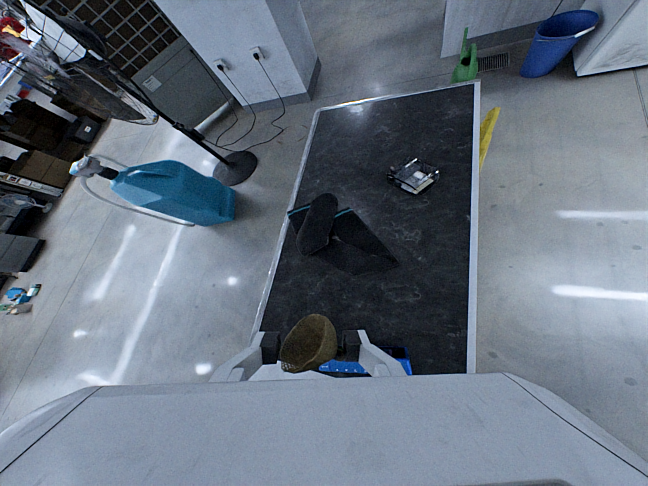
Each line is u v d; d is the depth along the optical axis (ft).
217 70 5.822
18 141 12.342
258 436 0.212
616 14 3.312
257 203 5.771
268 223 5.419
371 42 6.435
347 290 1.308
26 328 7.354
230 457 0.194
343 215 1.451
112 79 3.539
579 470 0.189
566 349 2.962
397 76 5.645
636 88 3.740
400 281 1.227
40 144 11.872
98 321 6.278
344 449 0.202
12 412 6.187
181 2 4.393
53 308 7.227
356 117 1.750
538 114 4.138
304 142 5.957
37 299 7.732
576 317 3.035
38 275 8.269
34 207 10.565
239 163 6.366
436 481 0.180
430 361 1.059
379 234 1.359
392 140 1.562
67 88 3.373
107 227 7.802
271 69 5.598
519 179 3.867
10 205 9.826
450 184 1.318
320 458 0.194
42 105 16.595
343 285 1.326
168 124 8.893
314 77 6.448
